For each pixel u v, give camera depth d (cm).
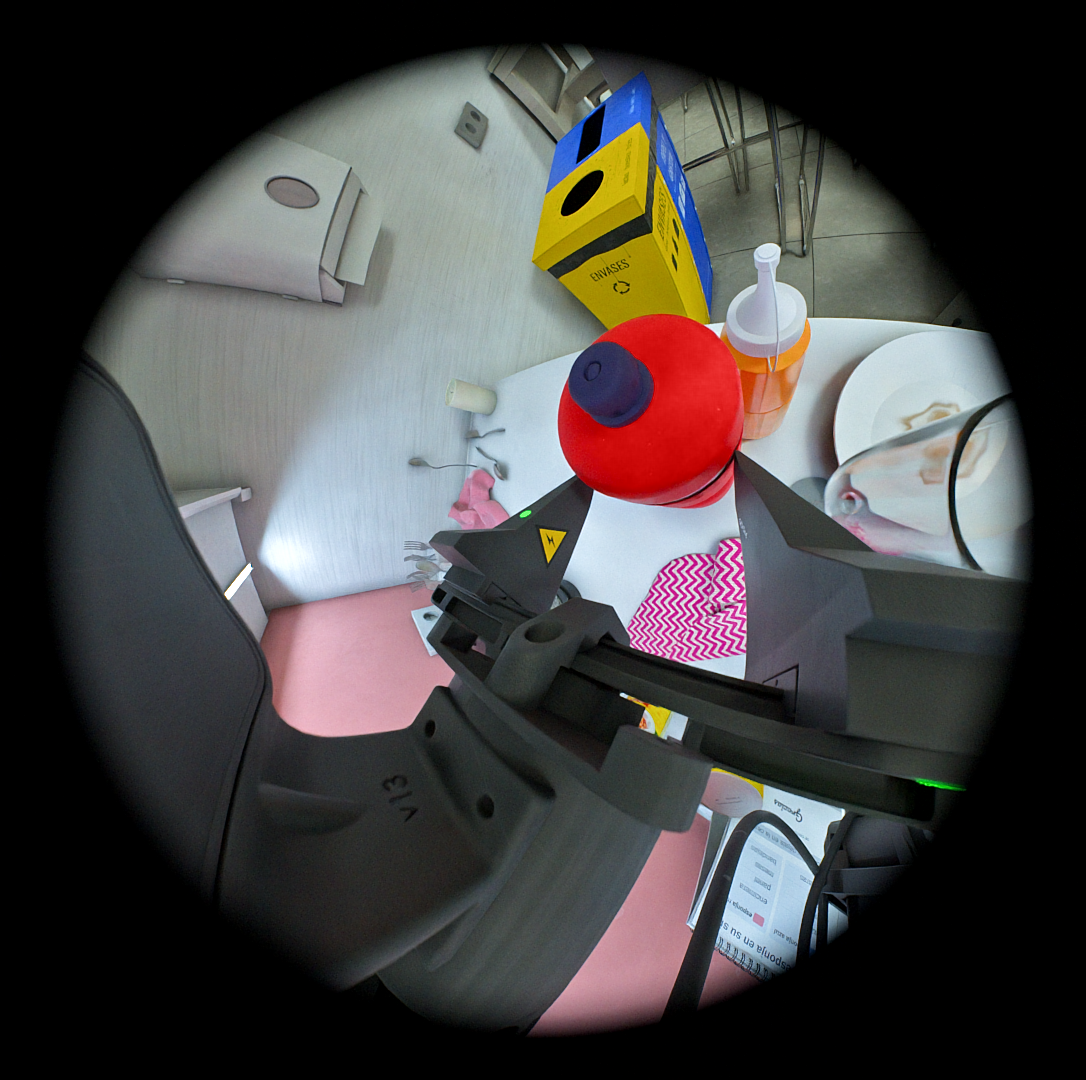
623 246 31.5
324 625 39.0
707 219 47.1
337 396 35.9
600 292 49.0
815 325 9.8
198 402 17.2
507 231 39.7
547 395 37.8
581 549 36.7
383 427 45.5
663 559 26.7
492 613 7.4
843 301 28.0
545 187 36.3
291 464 34.0
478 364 55.1
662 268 34.7
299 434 33.3
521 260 47.1
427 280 36.2
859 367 7.7
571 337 72.4
